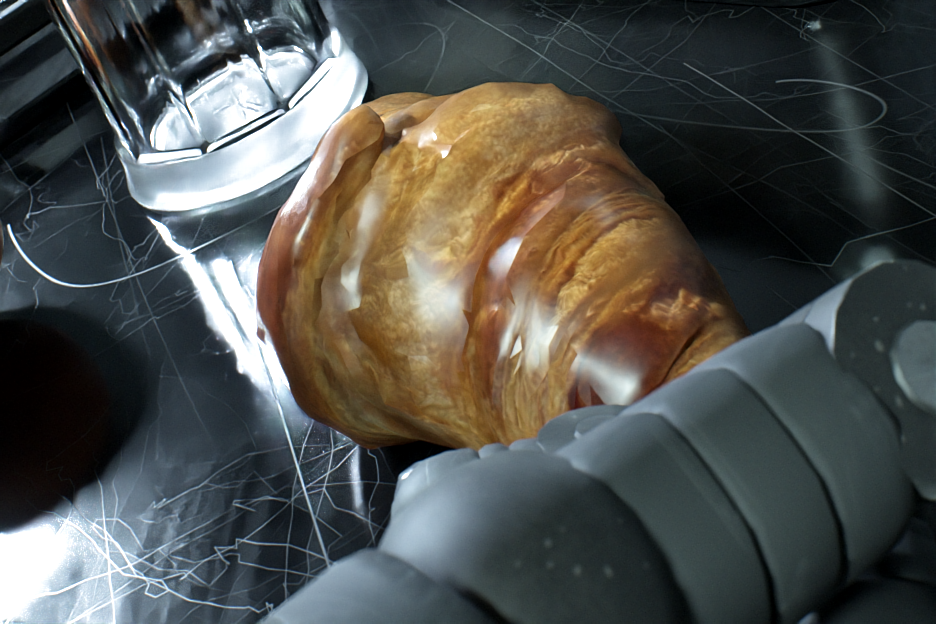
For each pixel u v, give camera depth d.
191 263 0.330
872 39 0.300
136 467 0.267
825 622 0.097
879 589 0.100
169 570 0.238
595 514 0.082
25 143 0.440
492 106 0.228
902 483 0.092
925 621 0.096
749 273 0.248
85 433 0.284
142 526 0.251
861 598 0.099
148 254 0.342
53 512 0.265
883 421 0.093
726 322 0.200
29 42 0.505
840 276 0.238
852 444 0.091
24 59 0.490
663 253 0.205
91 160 0.407
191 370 0.289
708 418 0.090
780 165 0.273
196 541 0.242
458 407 0.210
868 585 0.100
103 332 0.317
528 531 0.081
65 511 0.264
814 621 0.098
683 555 0.084
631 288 0.199
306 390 0.226
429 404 0.211
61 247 0.364
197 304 0.312
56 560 0.252
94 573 0.245
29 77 0.471
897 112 0.273
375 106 0.279
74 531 0.257
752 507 0.087
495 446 0.139
